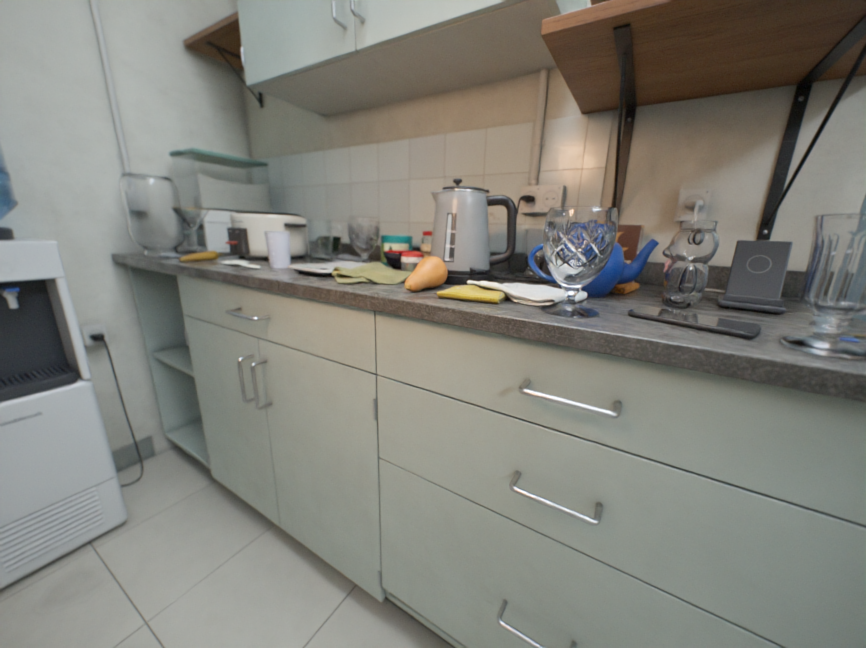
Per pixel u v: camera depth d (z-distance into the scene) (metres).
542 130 0.958
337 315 0.717
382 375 0.685
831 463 0.360
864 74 0.646
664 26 0.520
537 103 0.956
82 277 1.232
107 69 1.190
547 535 0.562
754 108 0.737
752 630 0.433
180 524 1.171
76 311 1.232
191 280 1.027
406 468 0.706
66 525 1.023
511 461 0.568
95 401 1.039
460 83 1.024
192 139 1.453
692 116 0.792
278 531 1.157
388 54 0.869
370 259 1.382
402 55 0.872
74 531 1.039
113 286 1.309
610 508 0.496
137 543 1.097
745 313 0.571
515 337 0.517
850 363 0.345
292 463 0.943
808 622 0.400
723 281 0.813
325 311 0.735
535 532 0.573
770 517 0.398
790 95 0.706
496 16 0.703
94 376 1.302
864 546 0.360
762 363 0.357
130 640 0.842
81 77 1.155
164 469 1.431
